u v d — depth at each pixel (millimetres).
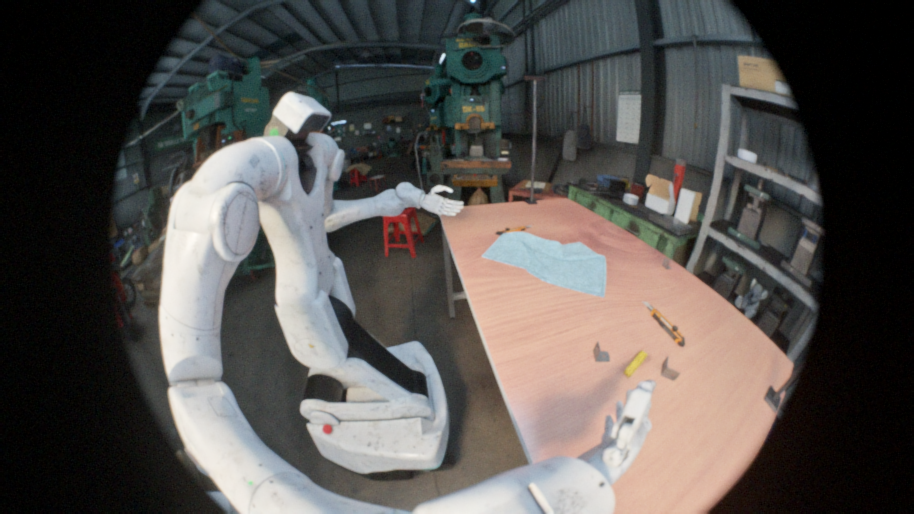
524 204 1350
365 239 2884
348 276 2141
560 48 2436
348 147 12594
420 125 12956
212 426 91
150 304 1208
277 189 287
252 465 79
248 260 1924
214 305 167
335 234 3074
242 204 192
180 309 121
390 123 12618
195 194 143
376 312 1705
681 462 172
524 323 543
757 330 326
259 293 1825
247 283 1962
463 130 3141
